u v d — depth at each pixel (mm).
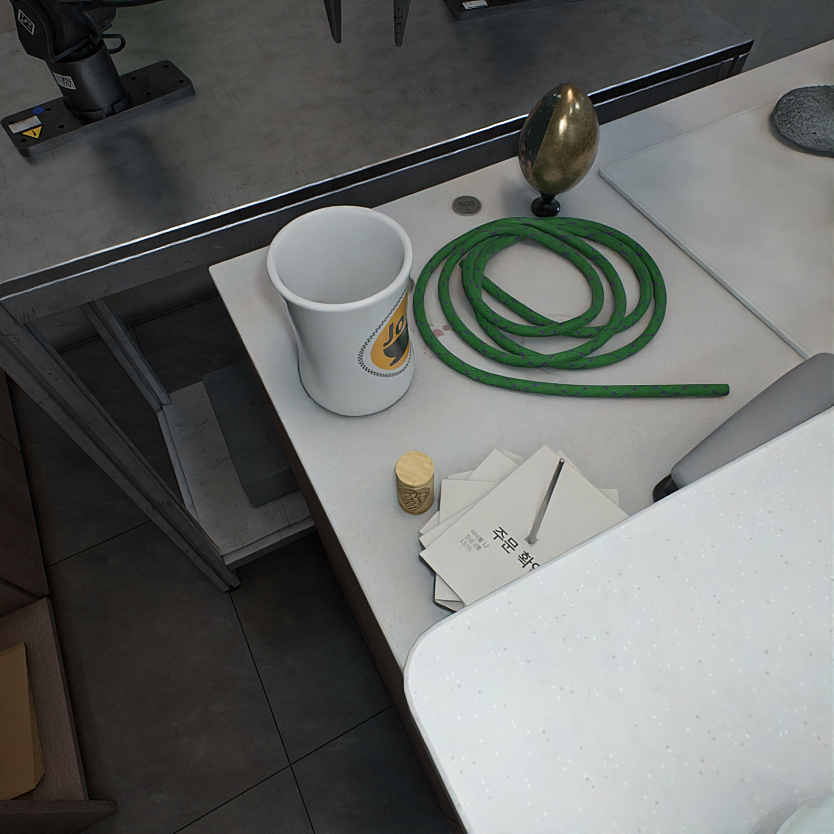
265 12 810
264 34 780
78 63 625
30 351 622
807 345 468
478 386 459
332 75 726
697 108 643
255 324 497
